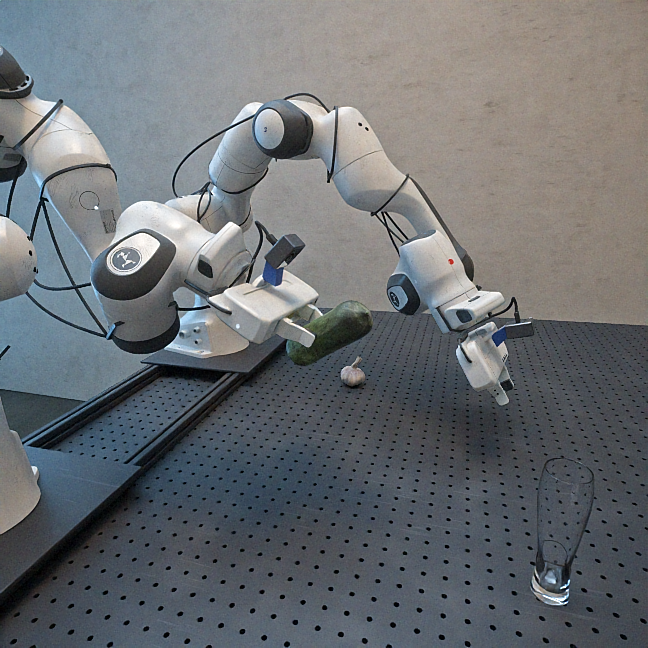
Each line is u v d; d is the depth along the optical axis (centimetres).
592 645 45.2
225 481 71.8
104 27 206.4
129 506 66.8
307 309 65.8
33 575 55.4
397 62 175.2
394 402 95.7
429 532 60.3
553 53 159.8
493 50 164.8
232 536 60.6
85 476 68.1
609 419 86.6
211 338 113.2
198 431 86.6
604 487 67.9
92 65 213.7
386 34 173.5
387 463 75.2
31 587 53.7
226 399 99.3
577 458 75.2
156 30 199.6
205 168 212.1
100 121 221.2
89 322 262.1
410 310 85.8
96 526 63.1
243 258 62.7
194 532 61.5
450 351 122.8
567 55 158.8
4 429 58.7
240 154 94.8
